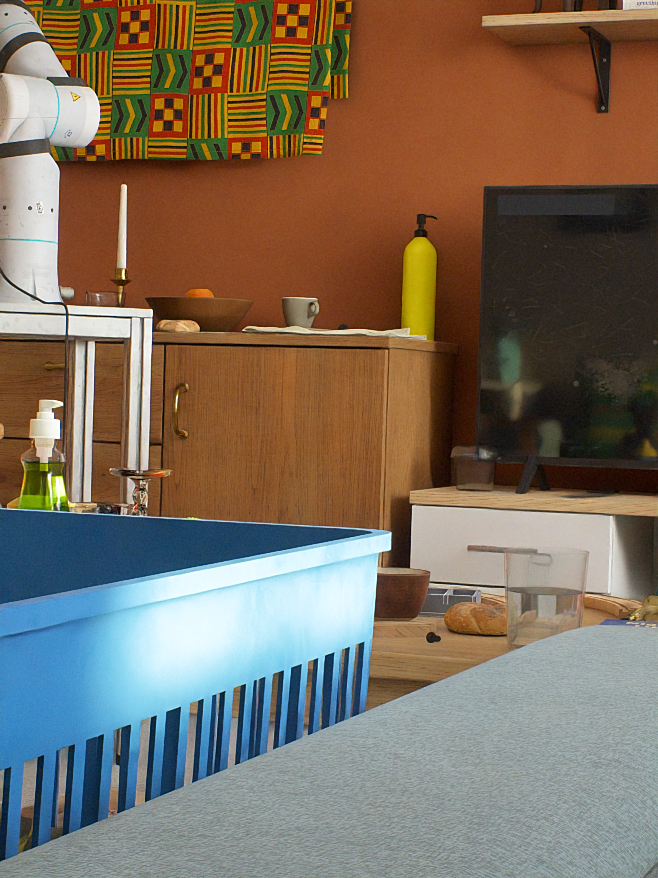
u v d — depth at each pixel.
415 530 3.725
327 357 3.755
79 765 0.546
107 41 4.328
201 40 4.246
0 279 3.472
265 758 0.486
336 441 3.751
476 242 4.104
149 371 3.439
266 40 4.185
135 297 4.411
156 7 4.284
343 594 0.754
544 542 3.629
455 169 4.119
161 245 4.384
